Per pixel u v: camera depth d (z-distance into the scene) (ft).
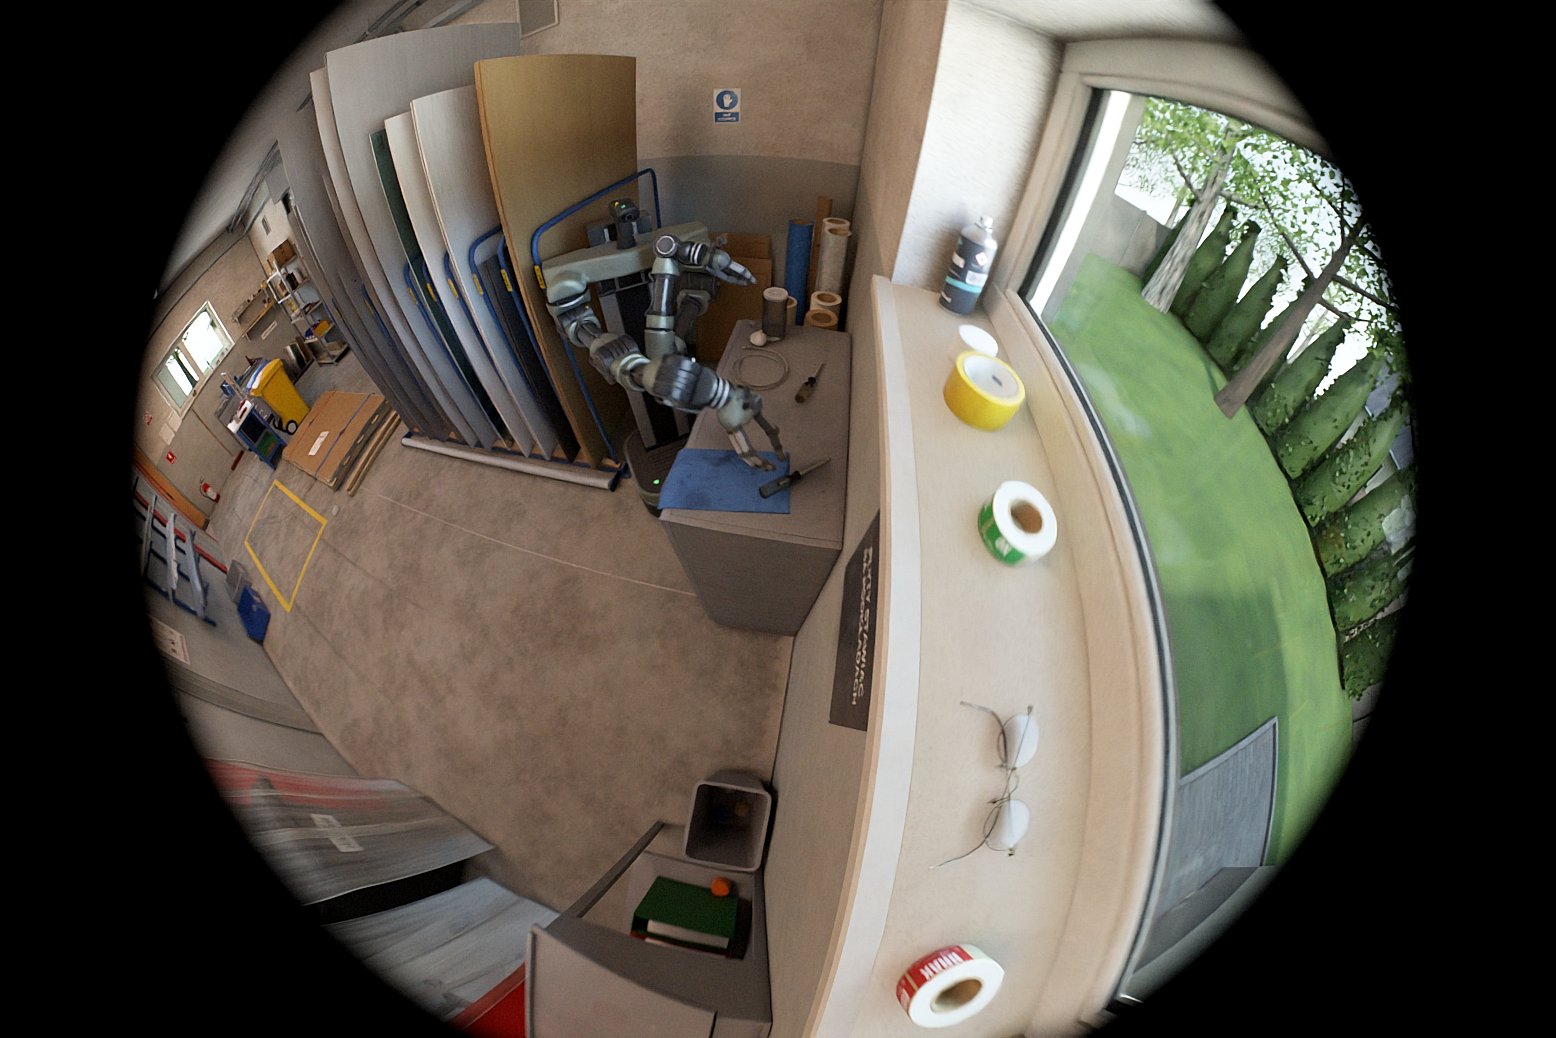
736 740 4.441
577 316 3.280
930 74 1.089
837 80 3.934
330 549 5.058
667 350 3.206
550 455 6.735
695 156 5.371
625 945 1.005
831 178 5.496
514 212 2.790
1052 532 0.994
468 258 3.339
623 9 2.753
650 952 1.000
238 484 5.228
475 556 5.651
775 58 3.709
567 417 5.778
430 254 3.069
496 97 1.703
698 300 3.698
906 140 1.689
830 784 1.380
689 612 5.509
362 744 2.984
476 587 5.319
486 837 2.857
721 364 3.625
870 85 3.912
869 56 3.466
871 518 1.825
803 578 3.121
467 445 7.131
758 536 2.579
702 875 2.598
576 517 6.313
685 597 5.644
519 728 4.104
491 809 3.189
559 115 2.614
